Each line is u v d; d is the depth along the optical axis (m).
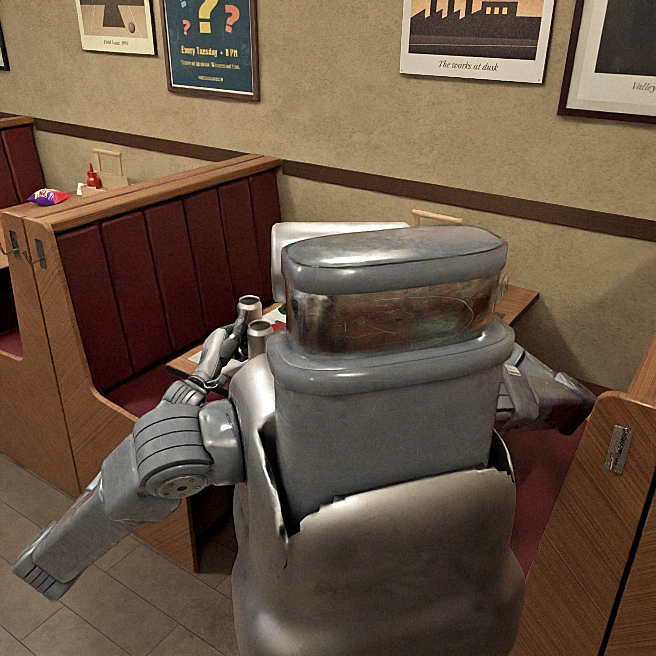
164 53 2.767
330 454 0.718
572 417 1.400
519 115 2.048
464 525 0.765
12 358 2.204
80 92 3.202
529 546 1.539
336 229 0.884
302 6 2.335
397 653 0.804
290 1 2.355
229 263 2.511
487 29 1.988
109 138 3.196
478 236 0.720
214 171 2.406
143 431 0.927
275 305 2.099
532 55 1.943
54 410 2.171
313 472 0.730
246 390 0.907
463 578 0.804
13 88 3.501
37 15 3.168
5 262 2.412
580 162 1.997
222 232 2.440
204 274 2.392
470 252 0.678
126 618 1.892
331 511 0.716
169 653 1.792
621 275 2.055
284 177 2.676
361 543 0.725
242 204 2.507
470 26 2.013
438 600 0.805
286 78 2.489
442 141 2.226
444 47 2.083
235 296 2.565
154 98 2.929
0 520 2.241
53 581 1.163
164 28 2.715
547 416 1.259
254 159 2.599
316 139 2.516
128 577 2.026
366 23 2.222
